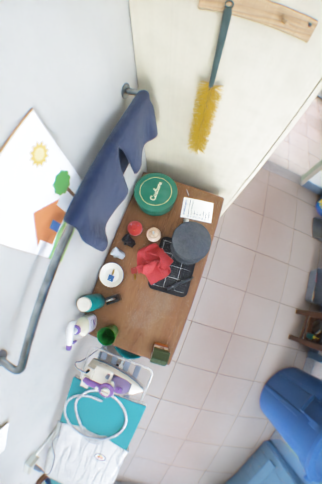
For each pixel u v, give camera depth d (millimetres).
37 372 475
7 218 254
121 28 282
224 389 1411
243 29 243
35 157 266
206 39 295
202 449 1260
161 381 1444
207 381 1435
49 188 331
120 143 399
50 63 199
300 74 281
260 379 1417
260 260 1663
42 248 371
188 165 821
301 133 2025
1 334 300
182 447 1273
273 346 1484
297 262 1650
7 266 288
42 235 359
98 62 291
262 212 1765
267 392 1293
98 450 609
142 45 350
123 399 682
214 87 419
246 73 343
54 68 211
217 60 306
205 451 1252
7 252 281
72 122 320
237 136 559
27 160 252
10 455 333
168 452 1261
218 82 399
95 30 229
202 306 1585
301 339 1311
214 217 862
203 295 1605
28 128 226
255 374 1431
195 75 402
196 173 858
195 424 1335
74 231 498
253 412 1338
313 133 2037
